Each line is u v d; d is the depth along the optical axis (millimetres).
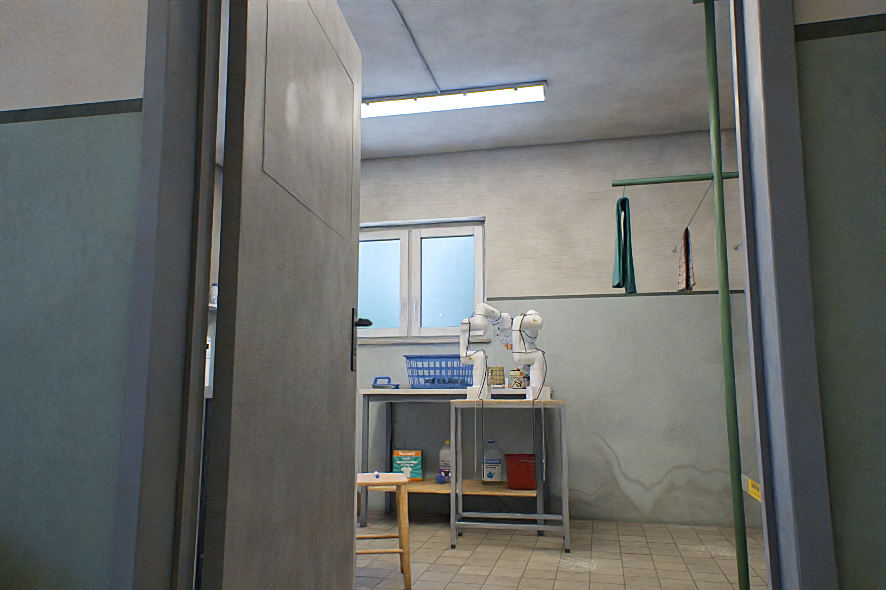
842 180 927
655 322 4548
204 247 1256
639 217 4667
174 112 1203
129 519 1083
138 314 1131
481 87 3964
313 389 1749
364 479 2994
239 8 1380
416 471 4558
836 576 856
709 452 4365
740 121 1049
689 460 4385
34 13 1281
